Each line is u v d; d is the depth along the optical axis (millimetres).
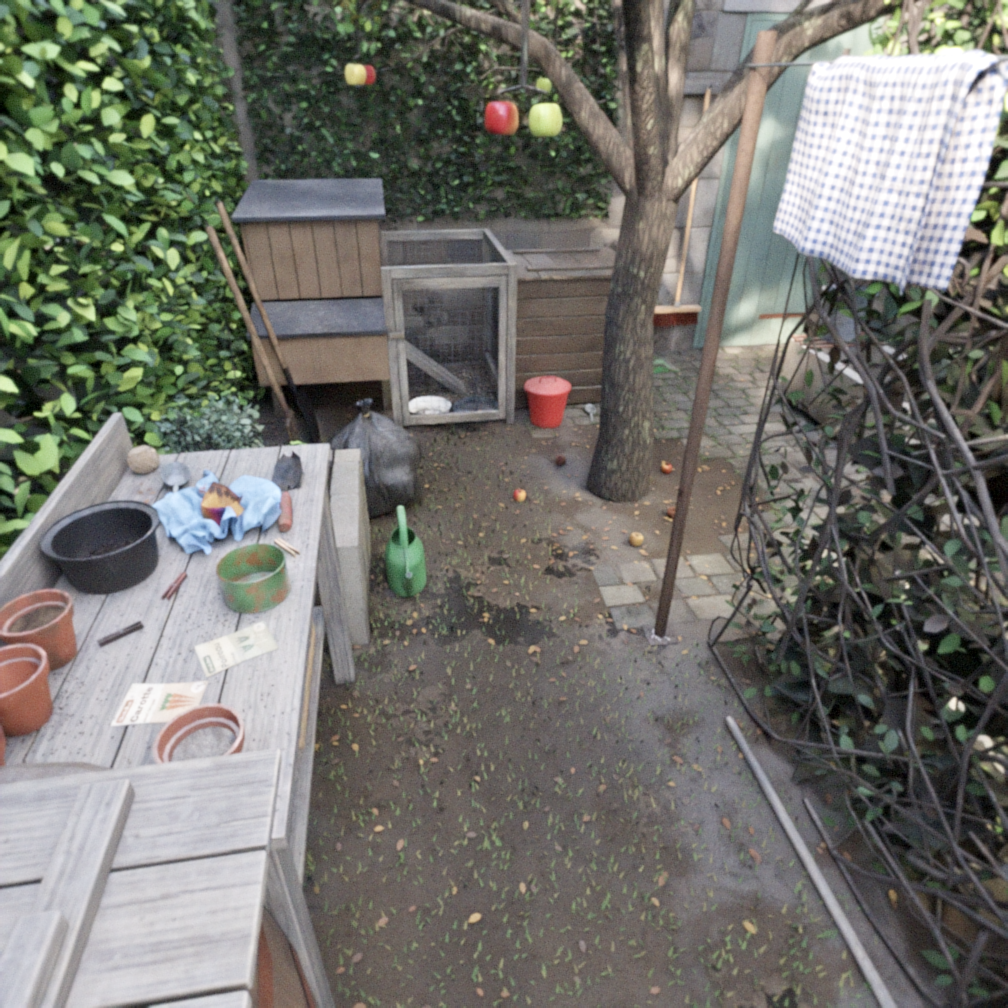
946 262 1016
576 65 3767
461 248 4188
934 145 983
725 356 4675
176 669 1095
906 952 1494
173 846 556
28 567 1187
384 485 2854
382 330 3344
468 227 4133
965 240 1285
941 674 1463
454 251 4191
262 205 3358
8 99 1459
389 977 1447
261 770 617
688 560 2702
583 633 2345
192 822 574
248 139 3706
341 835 1717
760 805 1794
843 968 1466
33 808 585
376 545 2779
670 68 2343
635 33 1919
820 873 1617
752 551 2751
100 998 464
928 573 1410
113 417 1619
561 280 3554
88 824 549
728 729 2003
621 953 1489
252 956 488
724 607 2458
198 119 3020
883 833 1712
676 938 1515
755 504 1922
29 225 1467
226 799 592
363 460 2810
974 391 1461
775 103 4032
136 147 2128
